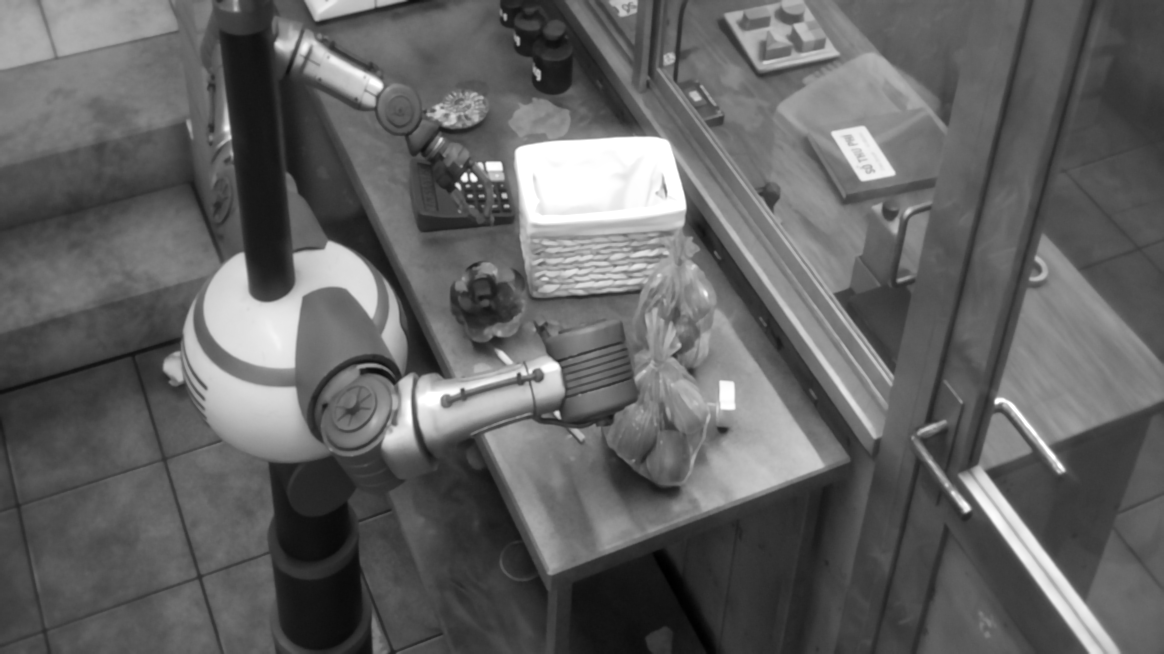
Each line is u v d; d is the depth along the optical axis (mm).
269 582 2998
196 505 3119
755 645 2562
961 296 1798
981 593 1921
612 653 2654
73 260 3363
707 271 2320
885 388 2044
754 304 2287
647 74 2497
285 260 1624
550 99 2594
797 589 2249
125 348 3377
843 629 2246
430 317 2222
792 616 2286
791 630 2307
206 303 1675
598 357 1534
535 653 2646
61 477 3150
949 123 1779
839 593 2237
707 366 2183
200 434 3248
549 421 1576
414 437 1540
